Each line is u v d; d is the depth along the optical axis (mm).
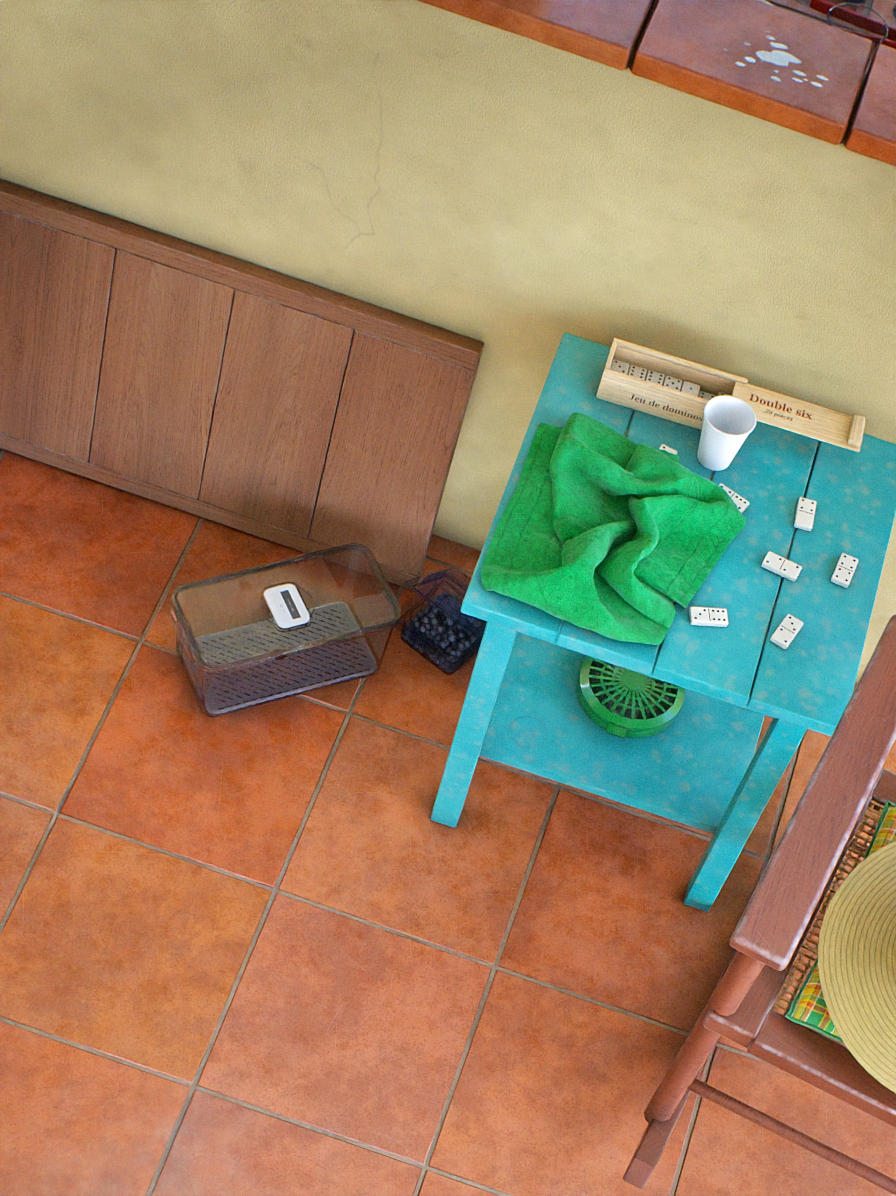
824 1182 3037
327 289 3073
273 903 3094
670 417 2899
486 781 3254
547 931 3150
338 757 3229
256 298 3077
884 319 2836
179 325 3141
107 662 3239
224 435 3263
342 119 2813
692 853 3257
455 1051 3034
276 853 3134
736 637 2749
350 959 3073
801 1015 2637
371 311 3062
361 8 2657
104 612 3279
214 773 3179
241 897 3090
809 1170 3041
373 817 3191
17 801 3104
